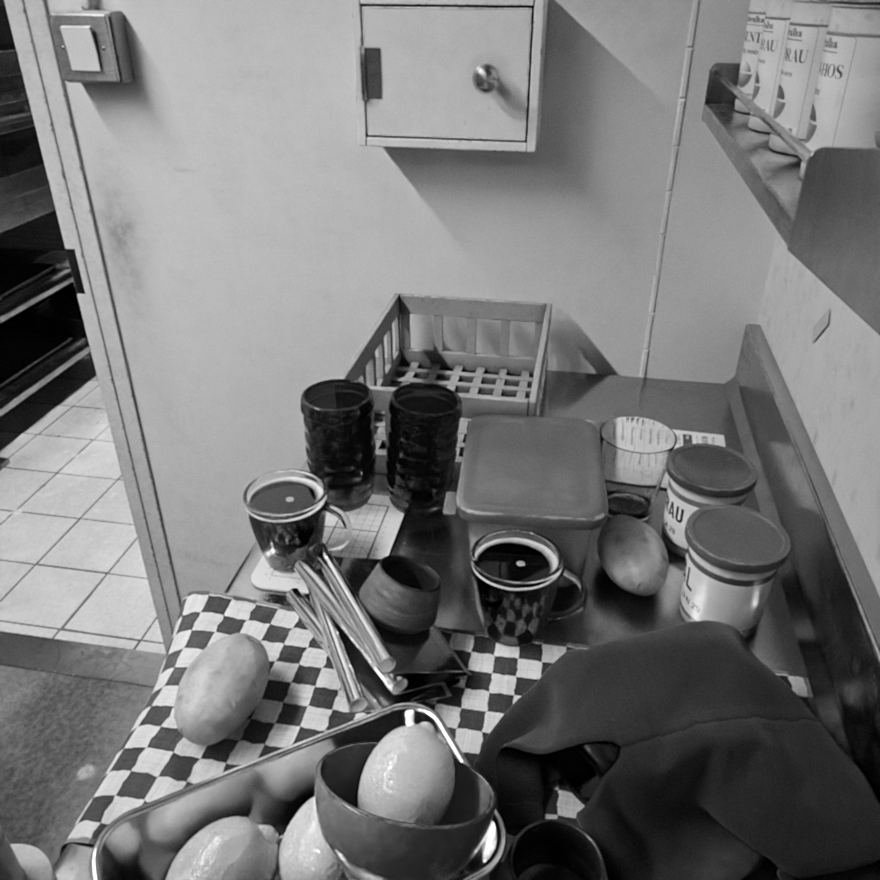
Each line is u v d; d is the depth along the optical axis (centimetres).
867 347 72.3
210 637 73.5
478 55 98.1
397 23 97.8
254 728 65.1
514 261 118.6
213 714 60.9
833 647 68.3
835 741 63.7
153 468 151.4
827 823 53.0
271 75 111.2
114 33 108.8
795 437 86.9
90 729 173.5
